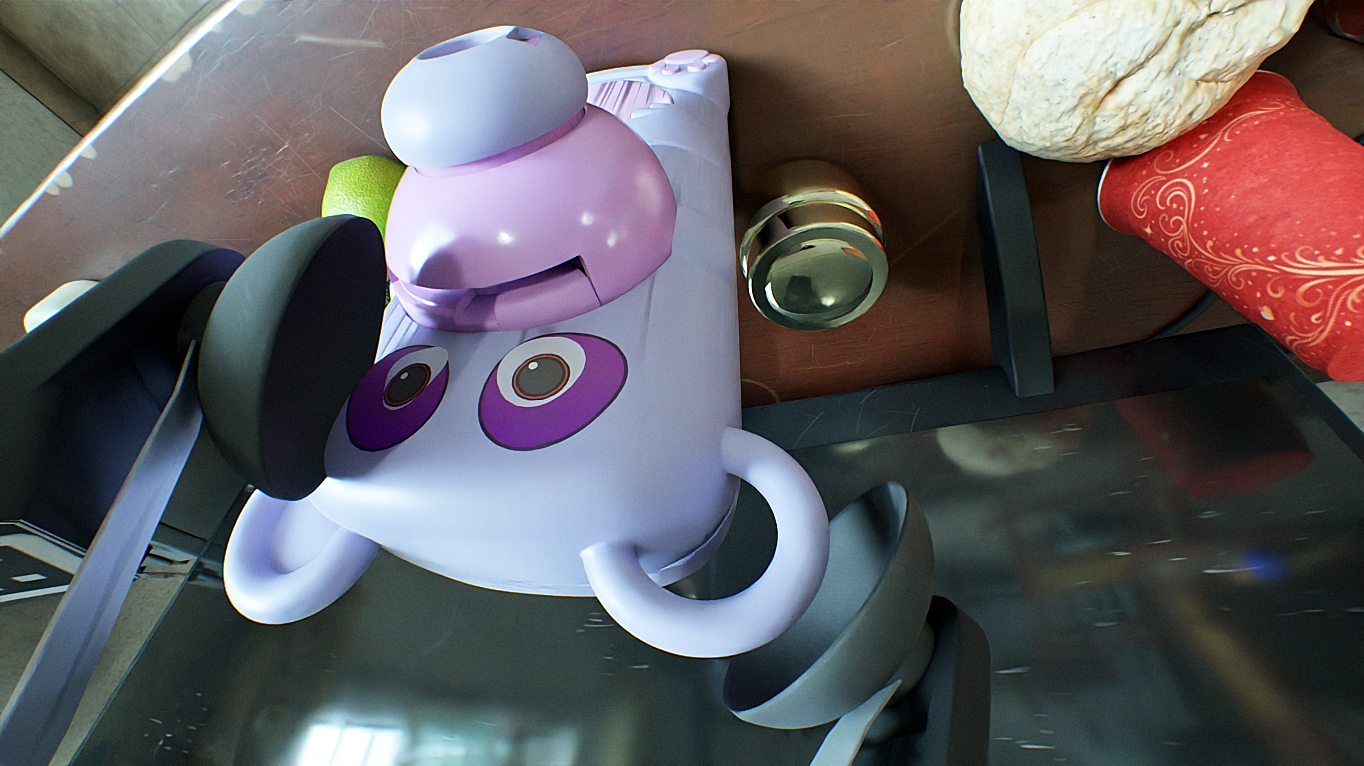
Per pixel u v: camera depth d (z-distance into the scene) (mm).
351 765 189
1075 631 135
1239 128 141
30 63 745
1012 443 182
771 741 147
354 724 201
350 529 70
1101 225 208
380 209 178
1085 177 190
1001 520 165
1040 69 125
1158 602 131
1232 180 139
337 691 216
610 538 63
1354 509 124
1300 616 115
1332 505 127
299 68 172
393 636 227
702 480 68
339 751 195
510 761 170
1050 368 187
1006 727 127
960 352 286
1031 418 185
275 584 66
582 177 75
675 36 163
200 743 223
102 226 239
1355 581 114
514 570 72
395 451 63
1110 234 211
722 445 72
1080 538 151
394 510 61
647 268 84
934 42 157
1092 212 203
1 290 289
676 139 120
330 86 178
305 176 212
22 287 285
